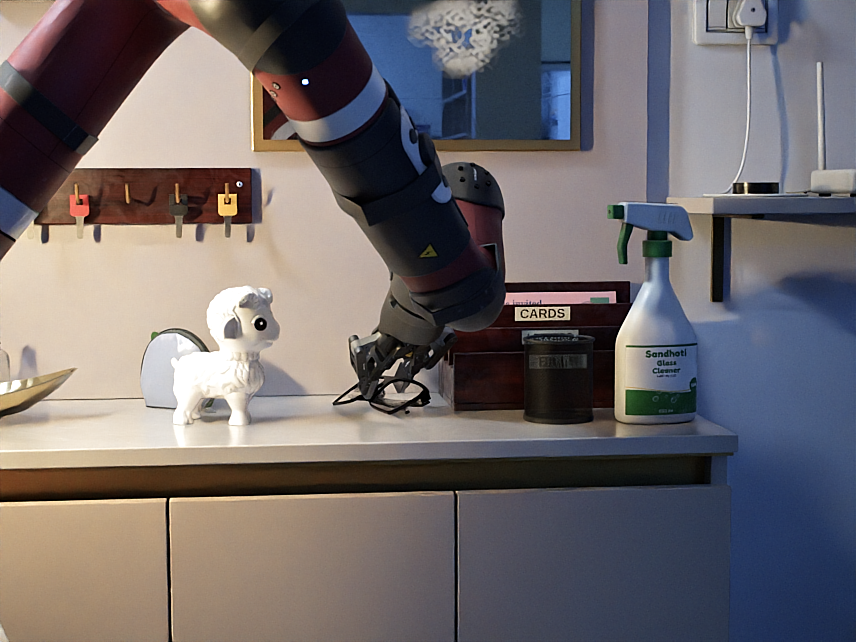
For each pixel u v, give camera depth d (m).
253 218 1.846
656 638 1.576
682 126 1.913
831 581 1.992
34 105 1.241
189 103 1.825
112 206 1.812
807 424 1.968
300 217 1.853
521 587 1.555
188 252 1.842
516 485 1.589
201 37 1.819
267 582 1.525
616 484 1.601
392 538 1.535
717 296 1.933
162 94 1.821
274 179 1.845
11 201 1.252
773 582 1.984
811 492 1.978
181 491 1.551
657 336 1.617
